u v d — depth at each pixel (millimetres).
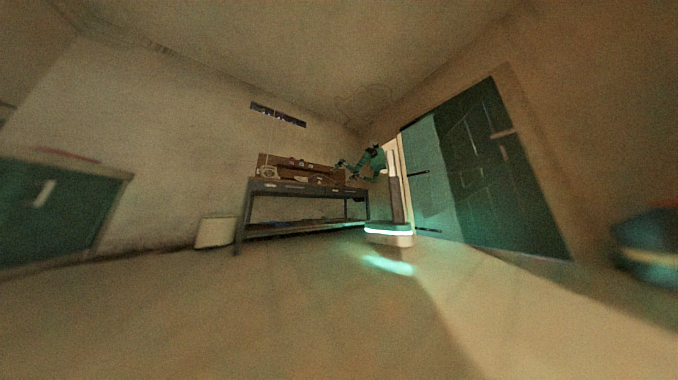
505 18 1171
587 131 799
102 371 270
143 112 1199
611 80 760
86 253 866
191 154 1318
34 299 486
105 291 530
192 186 1271
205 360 289
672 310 418
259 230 1016
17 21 838
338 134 2590
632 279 594
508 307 434
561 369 269
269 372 267
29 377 261
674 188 612
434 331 352
